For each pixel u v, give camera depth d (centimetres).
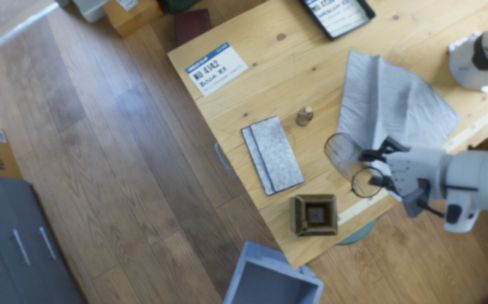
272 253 136.8
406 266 146.1
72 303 131.2
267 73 84.2
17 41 170.7
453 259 146.0
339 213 77.7
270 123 80.9
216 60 84.9
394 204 77.8
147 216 152.1
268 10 87.6
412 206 44.2
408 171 49.2
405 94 81.2
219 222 151.2
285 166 79.0
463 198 40.1
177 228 150.9
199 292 145.6
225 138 81.3
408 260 146.5
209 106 82.8
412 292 143.8
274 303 121.8
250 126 80.9
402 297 143.5
